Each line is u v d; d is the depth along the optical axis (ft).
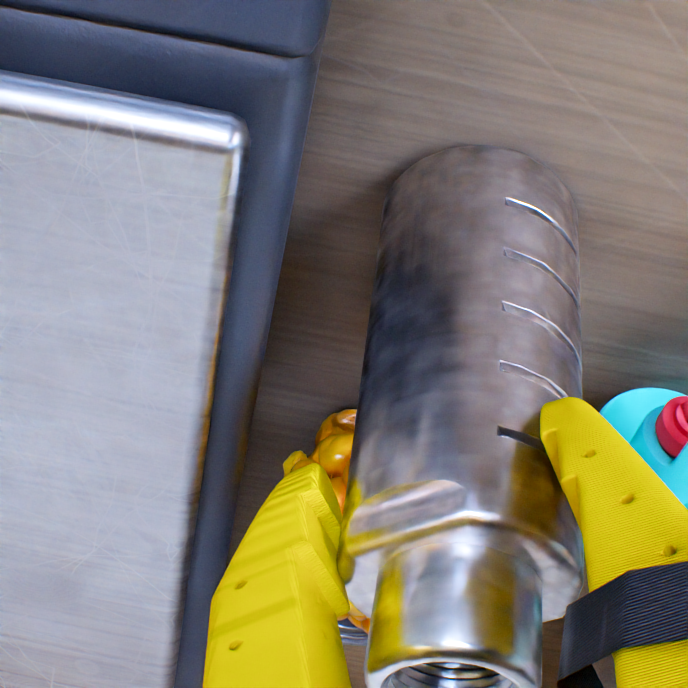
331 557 0.533
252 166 0.535
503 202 0.611
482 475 0.504
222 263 0.541
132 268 0.545
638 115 0.620
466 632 0.476
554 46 0.596
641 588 0.393
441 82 0.620
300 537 0.505
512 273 0.581
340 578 0.533
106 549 0.718
